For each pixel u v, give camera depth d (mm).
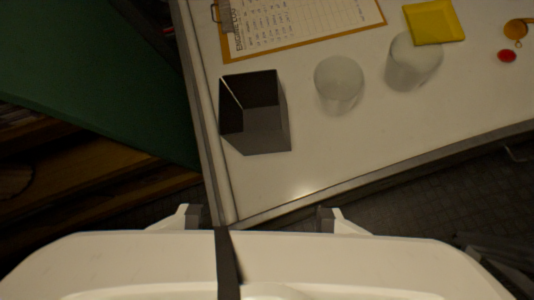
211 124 560
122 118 656
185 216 198
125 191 1178
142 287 130
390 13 620
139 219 1293
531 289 990
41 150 914
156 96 877
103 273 136
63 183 866
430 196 1219
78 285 132
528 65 547
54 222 1164
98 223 1305
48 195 857
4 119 533
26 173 866
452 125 516
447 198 1211
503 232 1158
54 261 145
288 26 628
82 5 656
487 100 528
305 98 561
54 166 889
